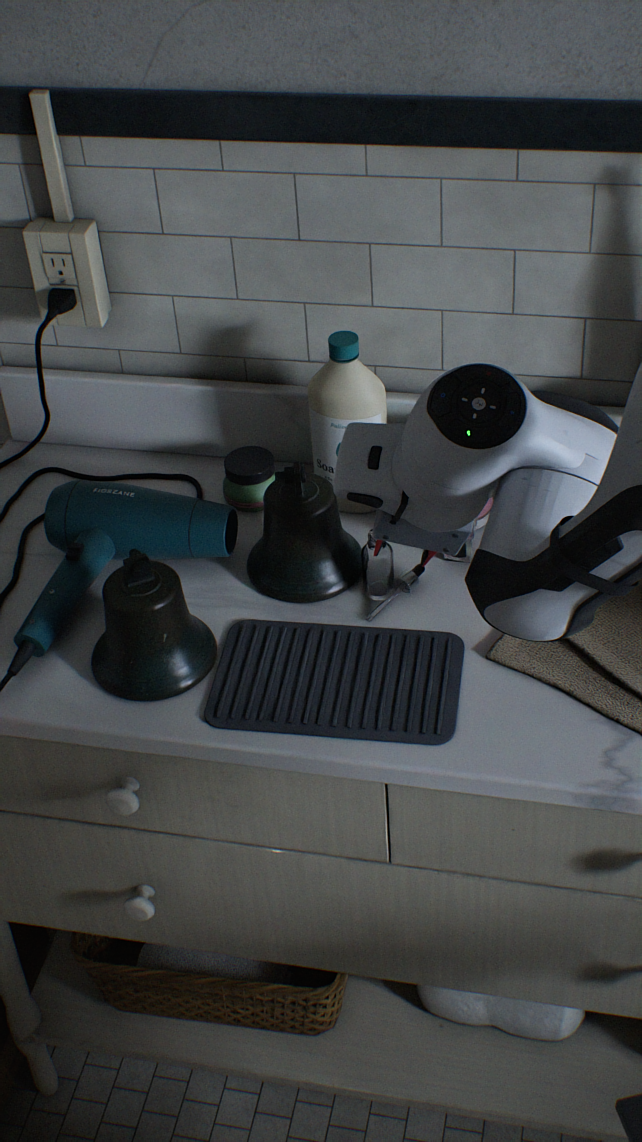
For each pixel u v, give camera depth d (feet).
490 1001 5.708
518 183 4.466
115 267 5.000
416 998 5.971
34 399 5.367
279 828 4.523
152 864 4.808
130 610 4.221
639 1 4.057
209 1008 5.830
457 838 4.360
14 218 4.959
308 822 4.470
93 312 4.977
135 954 6.216
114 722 4.291
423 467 3.407
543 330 4.789
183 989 5.742
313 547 4.610
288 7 4.291
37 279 4.938
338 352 4.650
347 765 4.122
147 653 4.309
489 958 4.736
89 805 4.667
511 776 4.024
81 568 4.651
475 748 4.117
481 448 3.238
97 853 4.837
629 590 3.087
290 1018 5.779
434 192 4.548
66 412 5.375
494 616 3.356
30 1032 5.953
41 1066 6.166
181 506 4.730
